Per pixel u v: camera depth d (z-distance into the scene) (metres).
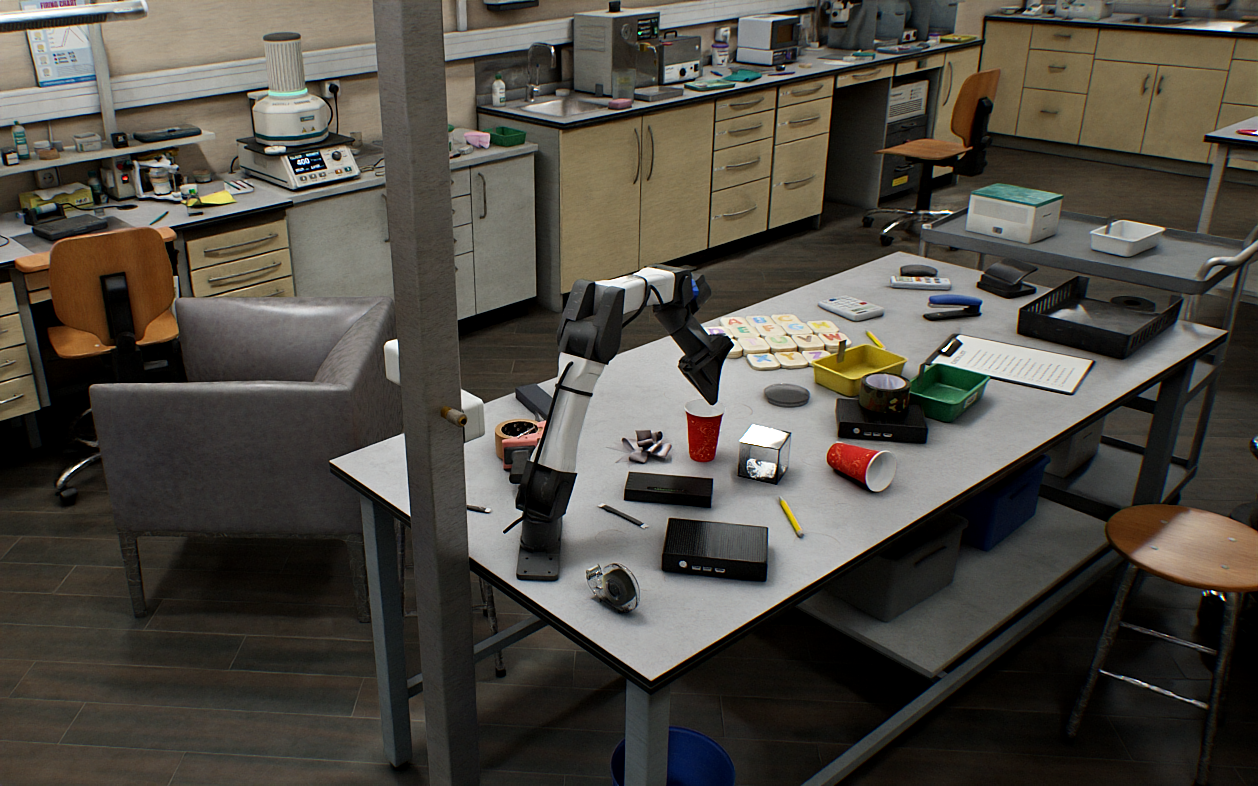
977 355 2.606
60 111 4.046
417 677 2.526
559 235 5.056
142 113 4.295
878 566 2.580
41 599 3.233
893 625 2.607
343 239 4.394
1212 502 3.483
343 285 4.462
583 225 5.102
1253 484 3.574
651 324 5.045
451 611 1.903
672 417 2.376
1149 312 2.802
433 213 1.617
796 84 5.739
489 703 2.751
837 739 2.593
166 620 3.116
